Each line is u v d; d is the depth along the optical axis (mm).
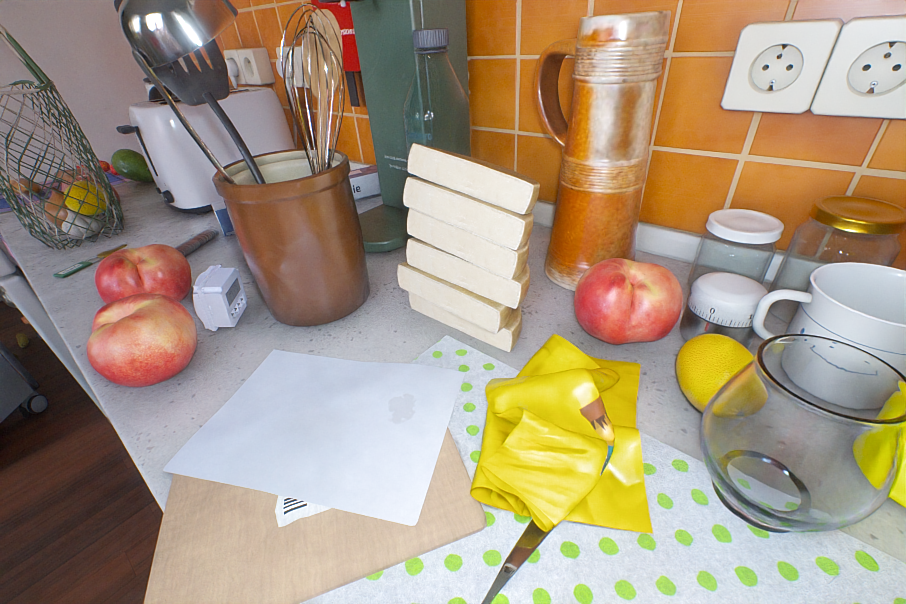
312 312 453
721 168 477
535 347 414
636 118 391
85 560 1111
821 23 350
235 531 272
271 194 372
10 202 652
